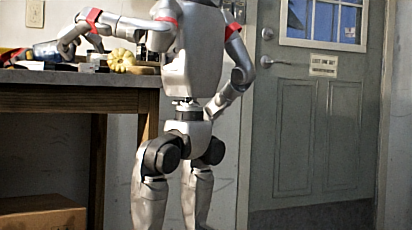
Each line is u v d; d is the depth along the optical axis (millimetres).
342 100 3137
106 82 1721
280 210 2925
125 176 2427
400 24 3374
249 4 2728
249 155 2774
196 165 1874
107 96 1763
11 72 1564
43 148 2225
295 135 2958
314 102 3021
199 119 1727
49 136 2235
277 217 2916
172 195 2561
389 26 3297
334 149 3122
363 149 3253
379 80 3299
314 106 3022
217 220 2706
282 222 2937
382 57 3305
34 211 1818
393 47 3326
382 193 3338
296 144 2965
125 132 2416
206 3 1704
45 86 1654
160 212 1661
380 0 3268
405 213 3490
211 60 1726
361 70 3210
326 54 3052
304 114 2985
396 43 3363
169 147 1621
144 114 1872
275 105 2872
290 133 2938
